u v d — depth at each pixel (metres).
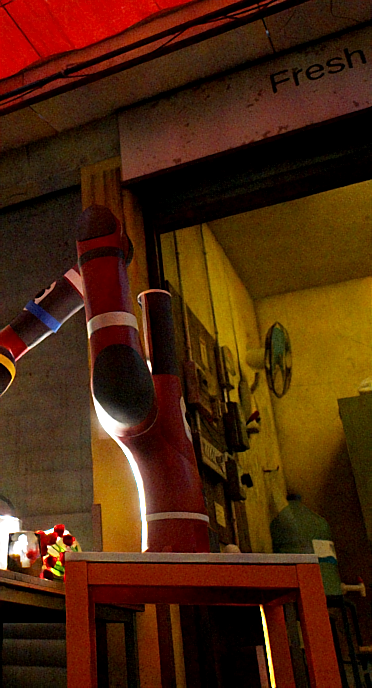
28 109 2.910
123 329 1.446
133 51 2.645
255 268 4.471
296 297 4.700
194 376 2.746
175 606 2.108
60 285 1.746
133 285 2.587
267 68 2.684
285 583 1.204
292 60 2.642
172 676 1.948
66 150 3.075
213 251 4.012
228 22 2.467
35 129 3.081
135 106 2.943
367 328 4.381
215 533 1.435
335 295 4.574
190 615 2.108
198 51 2.628
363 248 4.227
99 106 2.945
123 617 1.939
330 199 3.803
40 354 2.864
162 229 2.781
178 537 1.380
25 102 2.831
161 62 2.675
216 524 2.666
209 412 2.792
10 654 2.367
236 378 3.714
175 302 2.933
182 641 2.088
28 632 2.371
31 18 2.669
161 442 1.506
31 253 3.126
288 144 2.691
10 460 2.705
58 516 2.508
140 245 2.723
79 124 3.076
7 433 2.771
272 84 2.639
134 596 1.545
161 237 3.040
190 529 1.389
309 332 4.552
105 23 2.667
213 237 4.118
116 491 2.268
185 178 2.865
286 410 4.406
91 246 1.574
